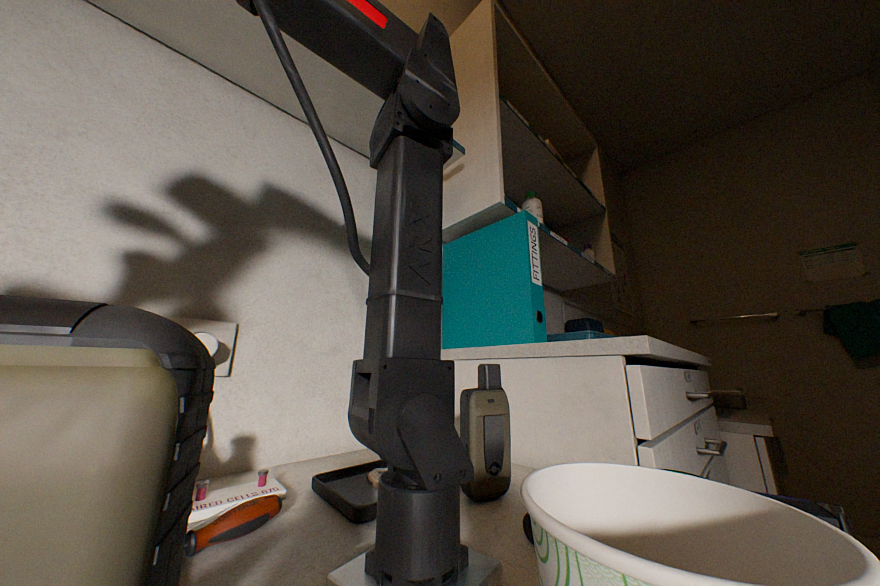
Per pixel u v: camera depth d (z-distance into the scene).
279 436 0.481
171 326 0.059
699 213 2.220
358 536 0.270
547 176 1.008
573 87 1.889
